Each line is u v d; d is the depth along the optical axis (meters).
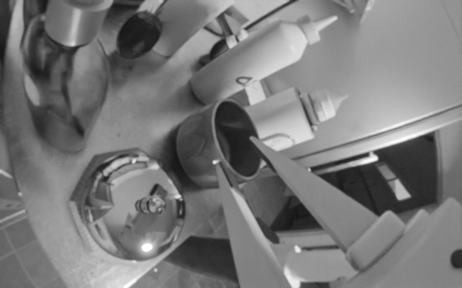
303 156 0.715
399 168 2.850
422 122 0.404
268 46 0.203
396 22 0.355
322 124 0.629
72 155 0.120
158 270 0.850
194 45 0.334
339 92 0.561
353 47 0.482
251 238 0.081
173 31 0.210
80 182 0.104
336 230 0.061
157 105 0.220
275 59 0.214
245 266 0.072
